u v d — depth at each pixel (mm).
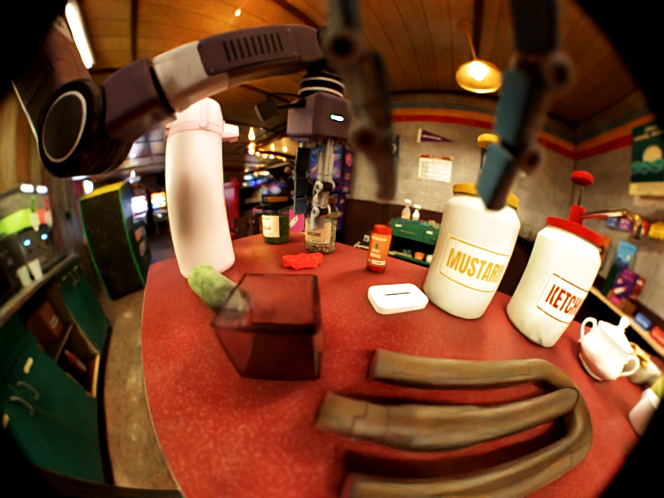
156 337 124
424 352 148
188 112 139
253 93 1417
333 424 69
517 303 152
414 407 72
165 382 82
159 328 138
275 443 67
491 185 51
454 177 1406
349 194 2395
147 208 3990
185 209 207
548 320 83
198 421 65
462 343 149
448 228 196
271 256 394
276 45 65
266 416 87
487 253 145
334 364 141
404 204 1797
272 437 71
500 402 62
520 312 139
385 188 75
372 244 313
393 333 180
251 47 57
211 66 54
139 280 1308
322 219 248
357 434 63
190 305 194
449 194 1519
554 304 77
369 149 60
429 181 1623
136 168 2576
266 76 106
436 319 197
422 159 1572
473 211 149
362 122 50
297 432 78
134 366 526
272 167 1578
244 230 1660
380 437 60
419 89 1111
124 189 977
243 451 55
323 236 399
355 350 158
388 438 57
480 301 167
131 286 1205
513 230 119
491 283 152
